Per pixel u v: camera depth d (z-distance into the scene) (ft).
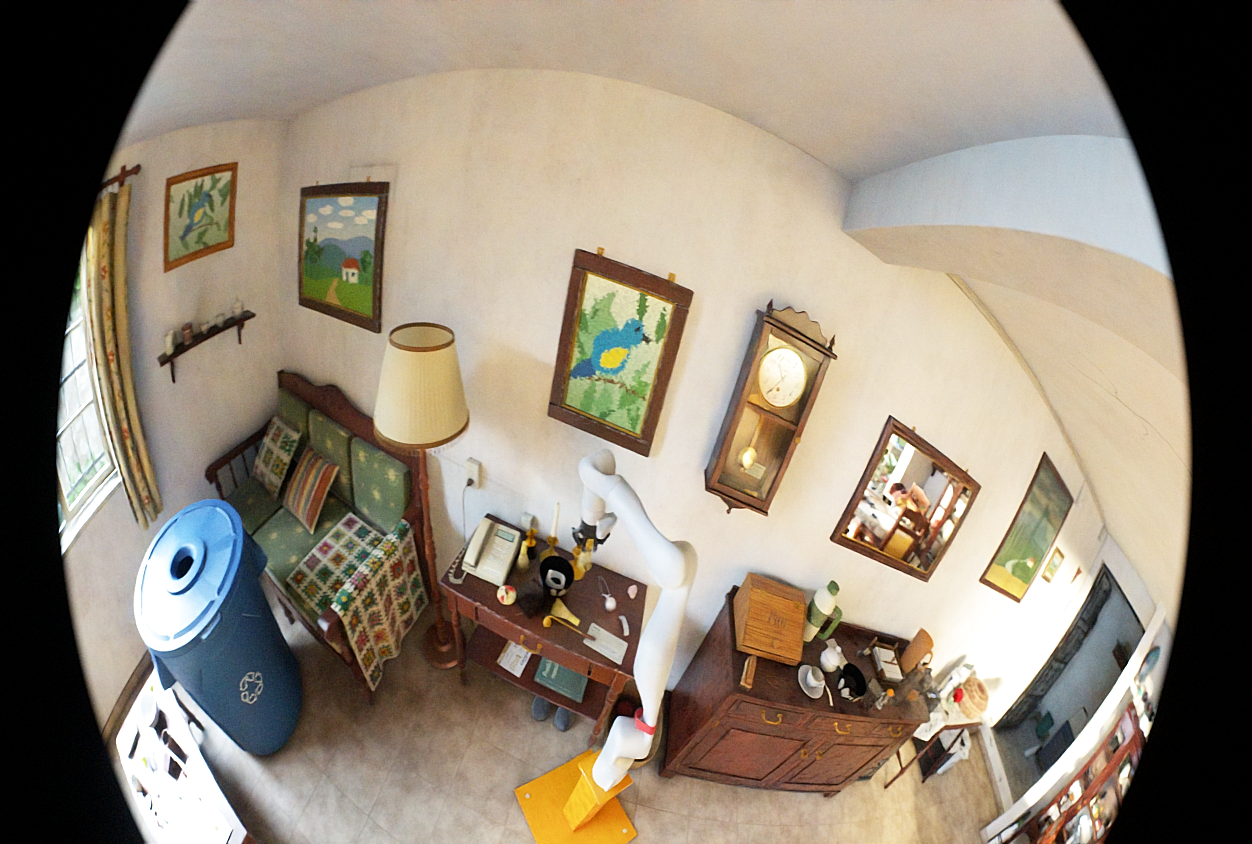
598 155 2.979
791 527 4.191
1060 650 3.408
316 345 4.593
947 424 3.165
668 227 3.163
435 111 2.903
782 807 4.635
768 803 4.694
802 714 3.587
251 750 2.099
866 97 1.276
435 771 3.819
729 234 3.070
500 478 4.778
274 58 0.976
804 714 3.586
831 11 0.816
